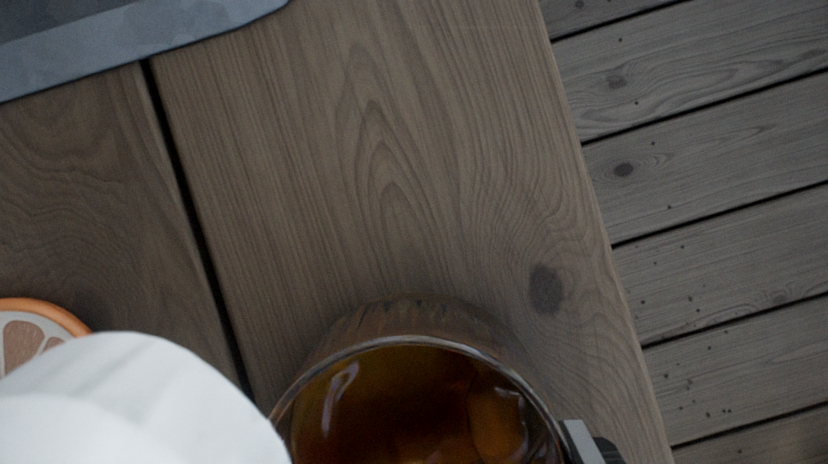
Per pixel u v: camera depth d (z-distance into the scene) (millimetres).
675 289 1159
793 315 1155
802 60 1140
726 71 1143
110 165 306
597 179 1155
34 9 468
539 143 302
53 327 302
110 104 305
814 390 1159
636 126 1179
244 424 62
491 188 303
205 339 308
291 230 306
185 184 318
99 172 307
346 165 304
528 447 250
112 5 467
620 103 1149
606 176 1154
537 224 303
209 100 304
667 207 1154
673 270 1158
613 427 305
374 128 303
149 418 53
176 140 306
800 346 1157
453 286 305
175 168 311
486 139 302
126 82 305
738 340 1159
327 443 285
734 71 1143
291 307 307
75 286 309
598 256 303
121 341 63
